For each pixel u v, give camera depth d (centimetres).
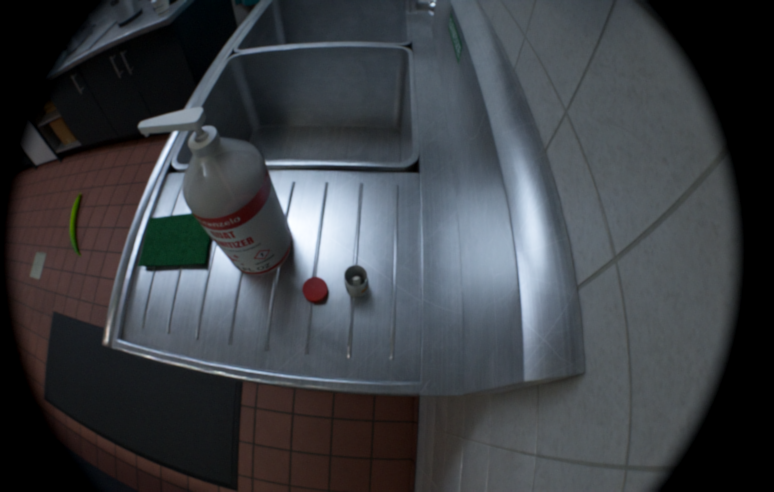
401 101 93.2
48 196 171.8
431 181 57.9
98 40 108.1
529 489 26.4
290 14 103.2
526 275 28.5
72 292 139.5
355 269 48.8
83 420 107.7
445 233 53.6
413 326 48.6
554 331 24.9
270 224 42.8
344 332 48.1
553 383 27.6
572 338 23.6
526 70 34.7
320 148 100.3
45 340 124.3
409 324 48.7
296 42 116.0
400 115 98.3
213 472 107.7
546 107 30.8
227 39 168.6
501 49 40.7
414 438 113.5
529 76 34.1
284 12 102.1
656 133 14.4
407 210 56.7
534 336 26.0
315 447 117.0
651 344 14.9
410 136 66.7
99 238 155.0
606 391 18.9
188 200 34.5
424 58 74.7
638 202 17.3
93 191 170.6
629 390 16.3
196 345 46.4
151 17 107.4
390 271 52.1
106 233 156.4
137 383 121.5
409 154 68.2
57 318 130.5
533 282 27.8
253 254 44.6
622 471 13.9
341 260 52.8
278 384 43.7
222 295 50.0
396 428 121.0
